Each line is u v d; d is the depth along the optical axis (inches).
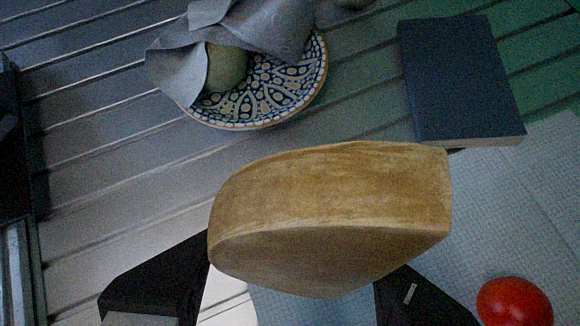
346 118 17.21
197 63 16.43
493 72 16.81
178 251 5.86
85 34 20.49
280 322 13.62
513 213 14.85
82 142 17.48
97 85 18.90
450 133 15.64
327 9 20.24
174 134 17.37
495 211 14.92
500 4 19.67
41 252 15.30
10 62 19.26
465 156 16.03
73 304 14.37
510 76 18.12
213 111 17.24
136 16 20.86
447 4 19.89
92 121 17.96
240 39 16.51
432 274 14.03
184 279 5.11
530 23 19.04
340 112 17.36
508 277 12.58
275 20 15.78
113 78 19.03
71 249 15.28
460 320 4.83
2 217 14.52
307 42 18.33
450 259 14.23
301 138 16.89
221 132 17.27
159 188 16.23
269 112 17.18
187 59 17.07
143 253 15.03
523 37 18.64
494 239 14.45
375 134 17.29
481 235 14.55
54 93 19.04
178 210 16.06
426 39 17.91
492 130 15.55
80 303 14.52
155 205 15.90
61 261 15.56
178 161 16.84
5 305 13.35
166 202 15.93
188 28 17.41
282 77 18.17
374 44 19.01
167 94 16.91
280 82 18.04
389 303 5.39
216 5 17.48
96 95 18.62
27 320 13.09
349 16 19.93
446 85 16.69
